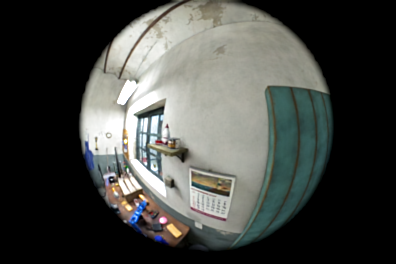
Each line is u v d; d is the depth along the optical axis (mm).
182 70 614
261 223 109
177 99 572
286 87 160
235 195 314
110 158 1058
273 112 179
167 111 606
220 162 380
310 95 112
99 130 849
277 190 133
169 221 394
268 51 310
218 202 335
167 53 915
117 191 437
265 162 288
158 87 758
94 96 611
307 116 121
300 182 98
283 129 160
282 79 278
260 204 147
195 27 597
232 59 421
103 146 921
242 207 279
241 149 347
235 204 300
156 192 597
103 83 786
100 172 624
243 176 320
